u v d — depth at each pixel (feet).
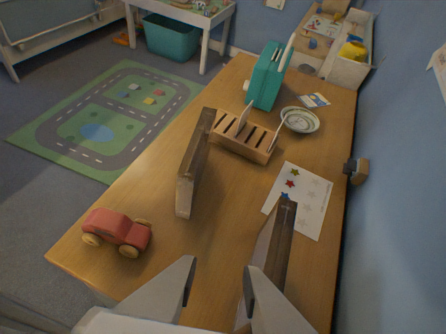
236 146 1.664
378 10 3.602
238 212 1.411
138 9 8.486
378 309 0.938
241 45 7.823
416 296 0.796
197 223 1.333
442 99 1.123
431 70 1.335
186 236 1.278
